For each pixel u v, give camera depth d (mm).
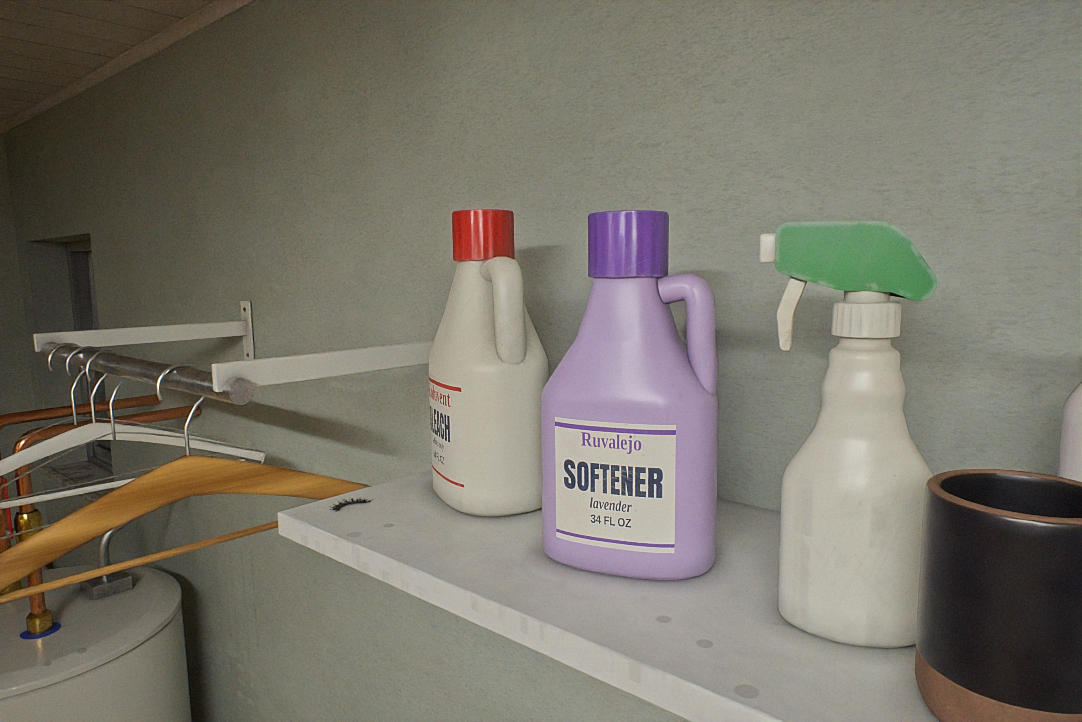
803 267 410
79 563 2109
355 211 1014
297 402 1178
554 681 854
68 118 1753
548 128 768
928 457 556
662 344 492
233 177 1238
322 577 1187
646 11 675
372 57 952
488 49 813
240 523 1369
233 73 1199
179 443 1011
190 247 1381
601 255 497
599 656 416
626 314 494
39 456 901
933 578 332
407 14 897
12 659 1162
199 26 1249
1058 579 293
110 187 1620
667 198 682
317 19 1024
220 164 1264
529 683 883
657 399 481
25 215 2083
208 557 1486
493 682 928
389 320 990
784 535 434
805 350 610
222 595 1460
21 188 2080
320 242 1082
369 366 770
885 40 544
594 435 498
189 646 1609
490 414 617
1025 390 509
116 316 1685
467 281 645
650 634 428
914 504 394
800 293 417
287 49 1084
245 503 1345
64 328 2200
